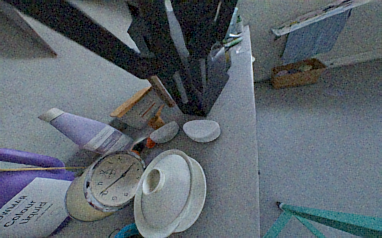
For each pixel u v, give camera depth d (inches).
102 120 15.83
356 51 38.60
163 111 15.79
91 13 14.06
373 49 36.50
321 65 40.09
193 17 2.02
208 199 4.94
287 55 39.39
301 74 42.40
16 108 9.45
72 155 12.95
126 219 6.06
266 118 42.76
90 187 4.34
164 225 3.30
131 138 13.24
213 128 6.74
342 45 38.85
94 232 6.38
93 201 4.16
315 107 36.26
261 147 35.48
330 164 24.57
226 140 6.91
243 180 4.84
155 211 3.50
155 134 9.80
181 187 3.80
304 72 41.29
